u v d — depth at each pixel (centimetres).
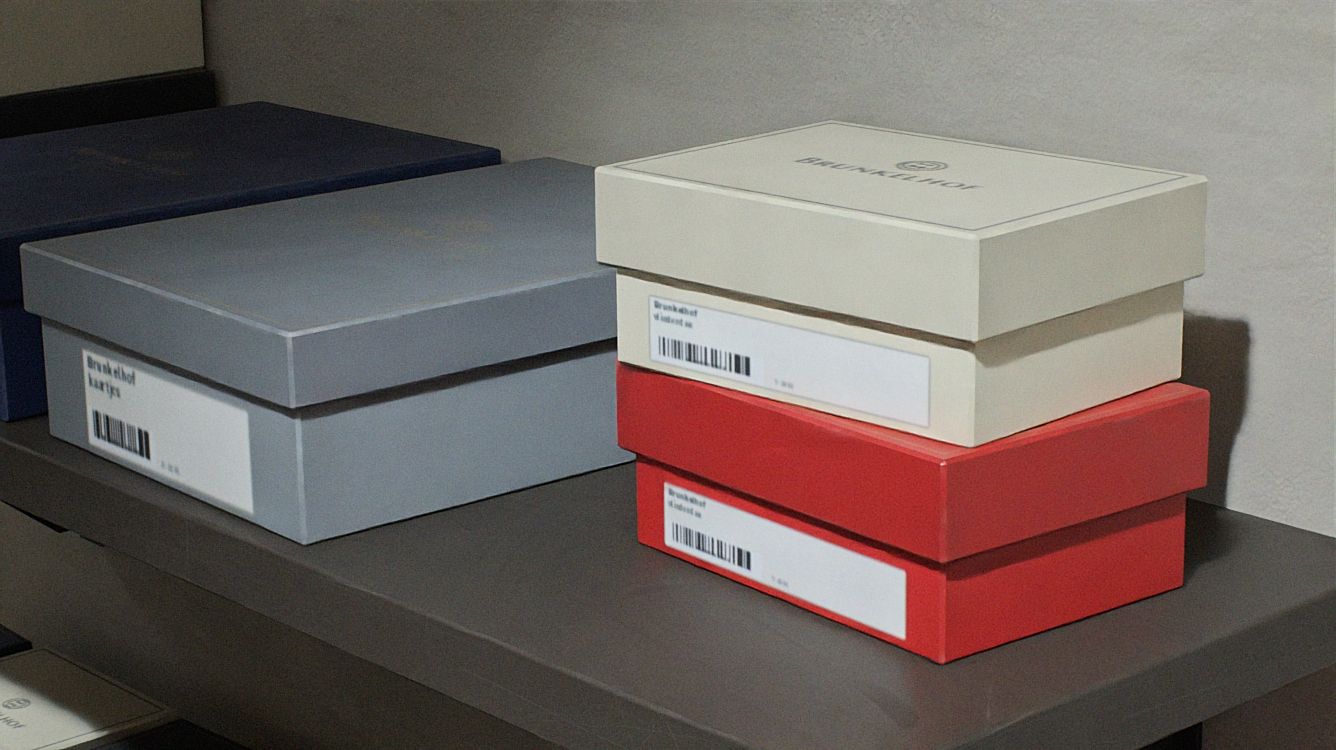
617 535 88.0
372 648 83.9
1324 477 87.0
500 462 91.7
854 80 99.2
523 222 100.2
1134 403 79.4
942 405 75.6
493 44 114.5
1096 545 79.5
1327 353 86.0
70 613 152.1
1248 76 86.3
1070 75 91.7
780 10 101.4
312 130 119.4
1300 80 84.9
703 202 80.1
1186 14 87.7
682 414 83.3
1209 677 78.5
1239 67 86.5
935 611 76.2
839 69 99.7
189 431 91.7
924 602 76.5
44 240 98.5
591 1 109.3
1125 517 80.0
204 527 90.0
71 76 125.4
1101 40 90.4
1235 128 87.1
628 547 86.8
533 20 112.3
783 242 78.2
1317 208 85.3
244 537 88.5
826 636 78.9
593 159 111.1
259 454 88.4
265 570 87.7
